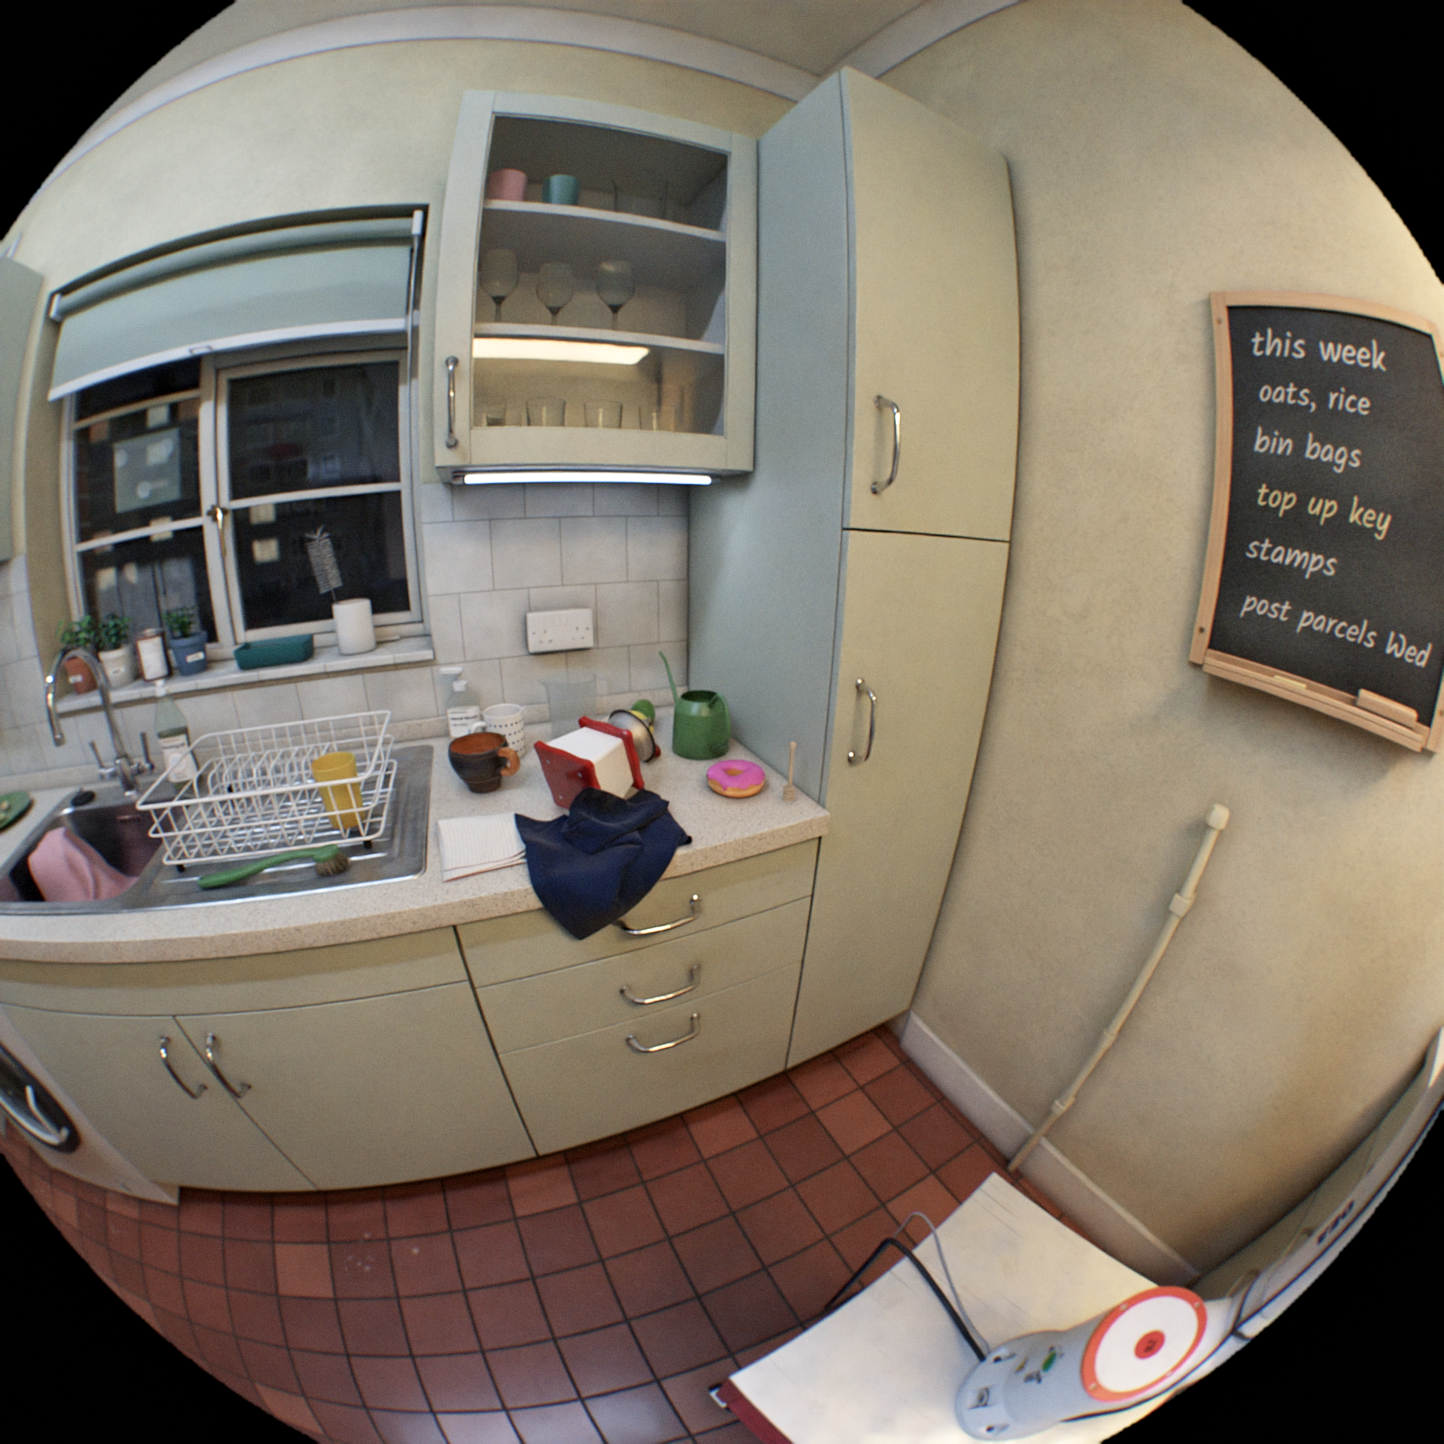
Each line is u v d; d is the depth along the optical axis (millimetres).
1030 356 785
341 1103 659
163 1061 463
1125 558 716
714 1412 438
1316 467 401
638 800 885
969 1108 1074
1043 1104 891
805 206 675
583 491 1125
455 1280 662
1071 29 352
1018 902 980
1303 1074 397
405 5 435
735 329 850
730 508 1058
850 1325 295
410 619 1211
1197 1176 516
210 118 406
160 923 482
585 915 698
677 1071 963
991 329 751
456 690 1065
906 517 785
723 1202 918
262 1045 575
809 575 849
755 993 978
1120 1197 658
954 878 1144
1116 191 513
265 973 557
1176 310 521
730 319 840
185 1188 592
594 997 808
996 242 702
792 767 895
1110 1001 773
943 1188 903
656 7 633
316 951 585
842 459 732
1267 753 535
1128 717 748
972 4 463
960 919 1132
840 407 715
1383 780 363
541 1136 870
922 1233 802
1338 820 428
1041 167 609
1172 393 576
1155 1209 571
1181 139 352
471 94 513
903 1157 999
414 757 1028
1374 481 323
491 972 712
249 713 939
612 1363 539
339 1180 698
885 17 609
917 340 698
